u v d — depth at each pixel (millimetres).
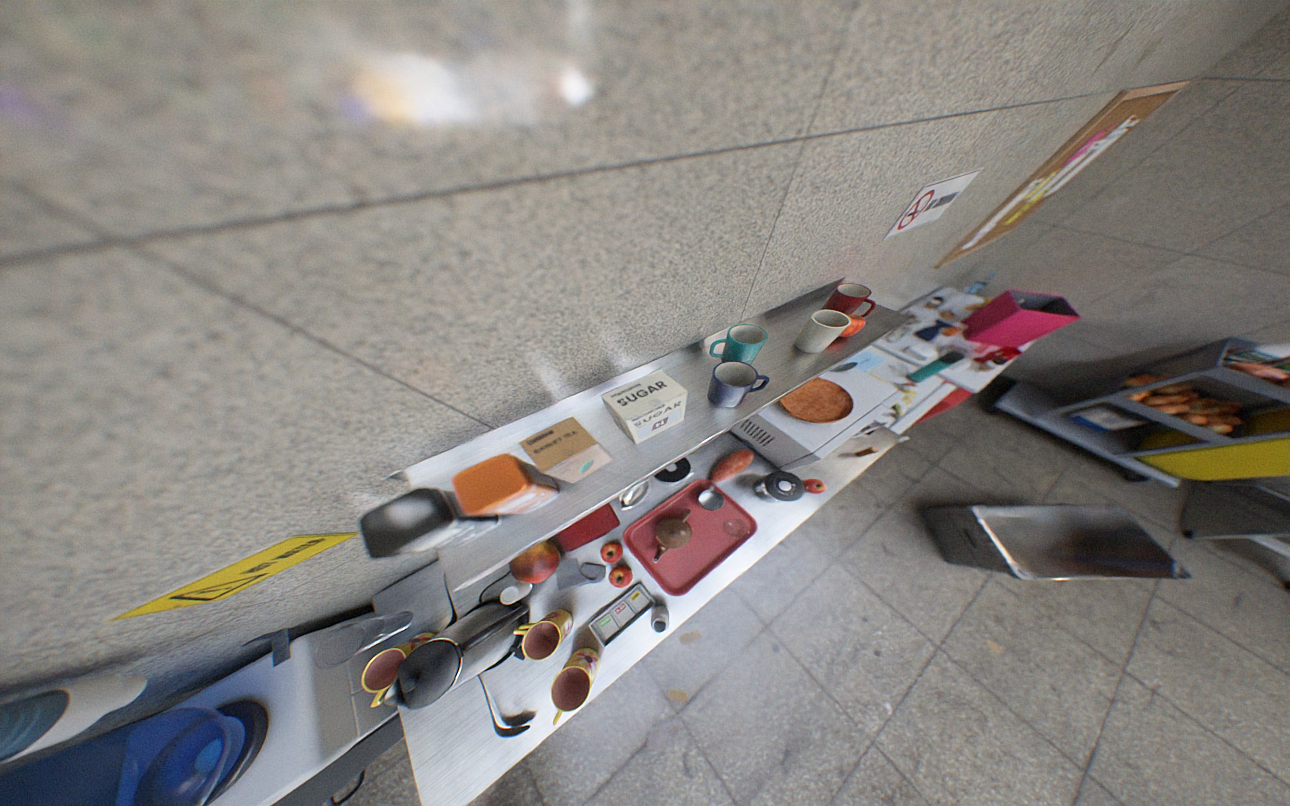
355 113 148
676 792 1030
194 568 341
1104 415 1745
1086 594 1409
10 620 268
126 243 142
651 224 298
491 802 1016
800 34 230
